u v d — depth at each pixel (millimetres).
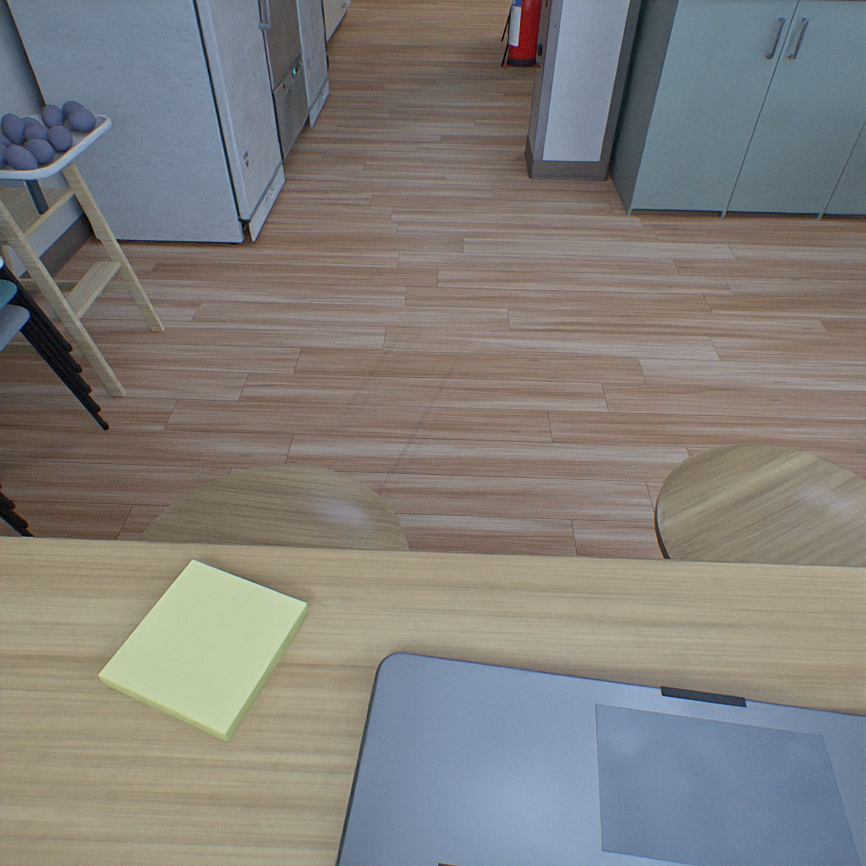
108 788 289
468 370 2228
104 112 2481
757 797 278
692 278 2705
